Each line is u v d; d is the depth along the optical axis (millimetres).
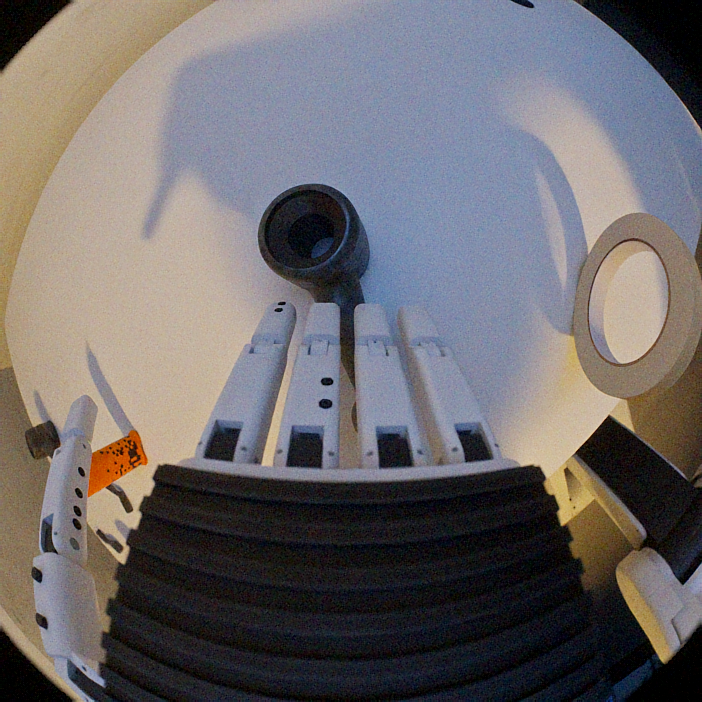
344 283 149
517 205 165
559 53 117
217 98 181
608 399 170
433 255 179
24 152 146
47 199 232
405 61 156
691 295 54
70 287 230
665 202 128
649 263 147
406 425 67
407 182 174
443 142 166
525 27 116
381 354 96
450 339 184
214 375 210
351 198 181
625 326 160
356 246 130
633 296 155
